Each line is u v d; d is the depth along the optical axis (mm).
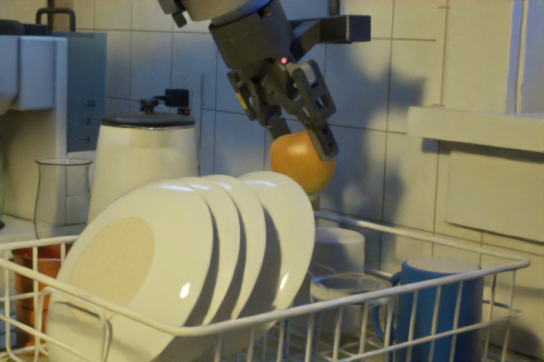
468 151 1091
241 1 938
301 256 899
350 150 1237
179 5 1018
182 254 830
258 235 873
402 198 1179
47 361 988
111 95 1629
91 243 907
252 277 854
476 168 1085
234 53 974
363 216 1227
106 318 839
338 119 1249
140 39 1559
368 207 1220
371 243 1220
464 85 1088
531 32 1056
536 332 1053
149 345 809
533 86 1071
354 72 1224
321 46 1264
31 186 1473
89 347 842
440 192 1136
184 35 1474
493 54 1057
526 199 1040
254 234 874
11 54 1362
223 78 1413
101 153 1226
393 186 1188
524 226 1044
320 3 1260
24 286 995
